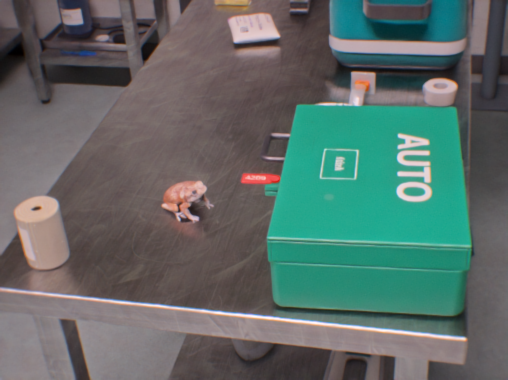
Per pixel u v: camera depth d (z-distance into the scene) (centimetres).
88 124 301.8
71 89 326.8
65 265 104.8
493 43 285.4
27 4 295.5
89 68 342.2
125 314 99.1
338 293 92.9
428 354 92.1
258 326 95.4
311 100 138.0
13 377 198.1
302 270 91.8
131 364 199.3
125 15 288.0
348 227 90.5
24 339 208.9
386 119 110.0
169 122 134.5
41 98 316.1
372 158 102.1
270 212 111.8
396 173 99.0
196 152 126.1
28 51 305.2
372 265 89.9
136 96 143.0
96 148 128.9
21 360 202.7
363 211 92.9
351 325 92.6
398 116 110.5
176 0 327.3
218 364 169.9
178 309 96.8
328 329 93.2
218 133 130.6
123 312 99.0
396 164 100.6
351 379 164.3
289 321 94.0
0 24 351.4
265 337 96.1
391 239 88.3
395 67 145.1
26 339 208.8
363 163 101.3
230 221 110.6
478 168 262.0
